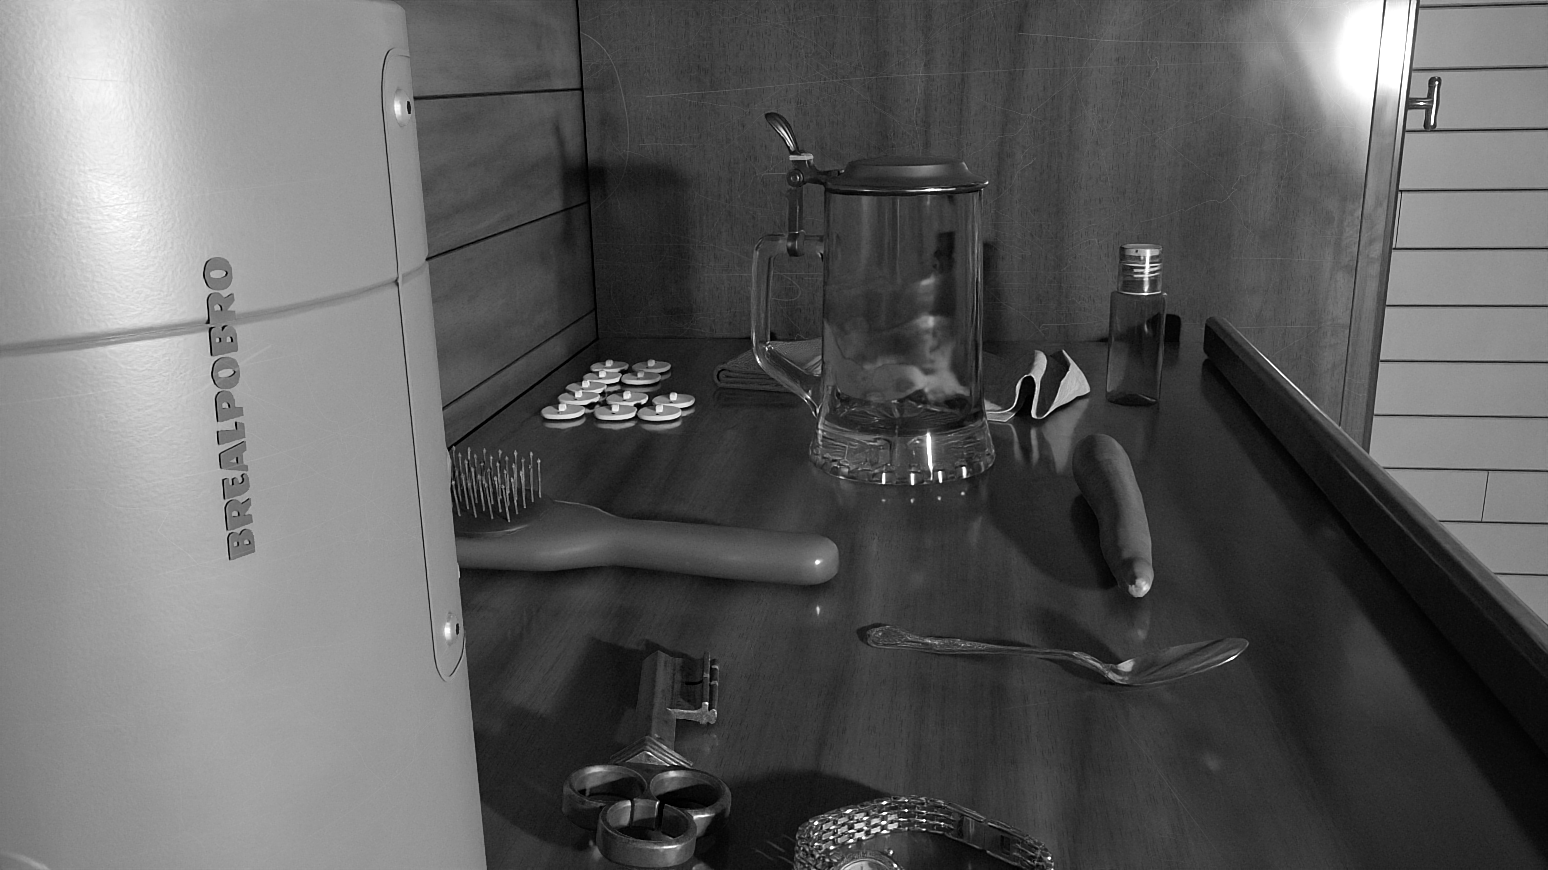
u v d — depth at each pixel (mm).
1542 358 1580
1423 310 1584
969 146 989
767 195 1021
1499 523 1646
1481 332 1582
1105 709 435
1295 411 692
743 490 671
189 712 125
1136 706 436
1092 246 997
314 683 134
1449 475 1636
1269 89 948
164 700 123
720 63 998
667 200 1033
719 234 1035
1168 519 614
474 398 808
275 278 124
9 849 119
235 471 123
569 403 847
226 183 118
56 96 107
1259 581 539
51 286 110
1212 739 414
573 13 997
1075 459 649
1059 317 1016
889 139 996
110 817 122
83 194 110
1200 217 980
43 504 113
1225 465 695
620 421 810
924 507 639
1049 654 461
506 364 864
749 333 1055
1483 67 1501
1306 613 507
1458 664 461
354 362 134
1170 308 1002
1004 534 600
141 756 122
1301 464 675
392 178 140
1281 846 357
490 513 569
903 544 590
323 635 134
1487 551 1656
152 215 114
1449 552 483
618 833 343
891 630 497
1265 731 418
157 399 117
